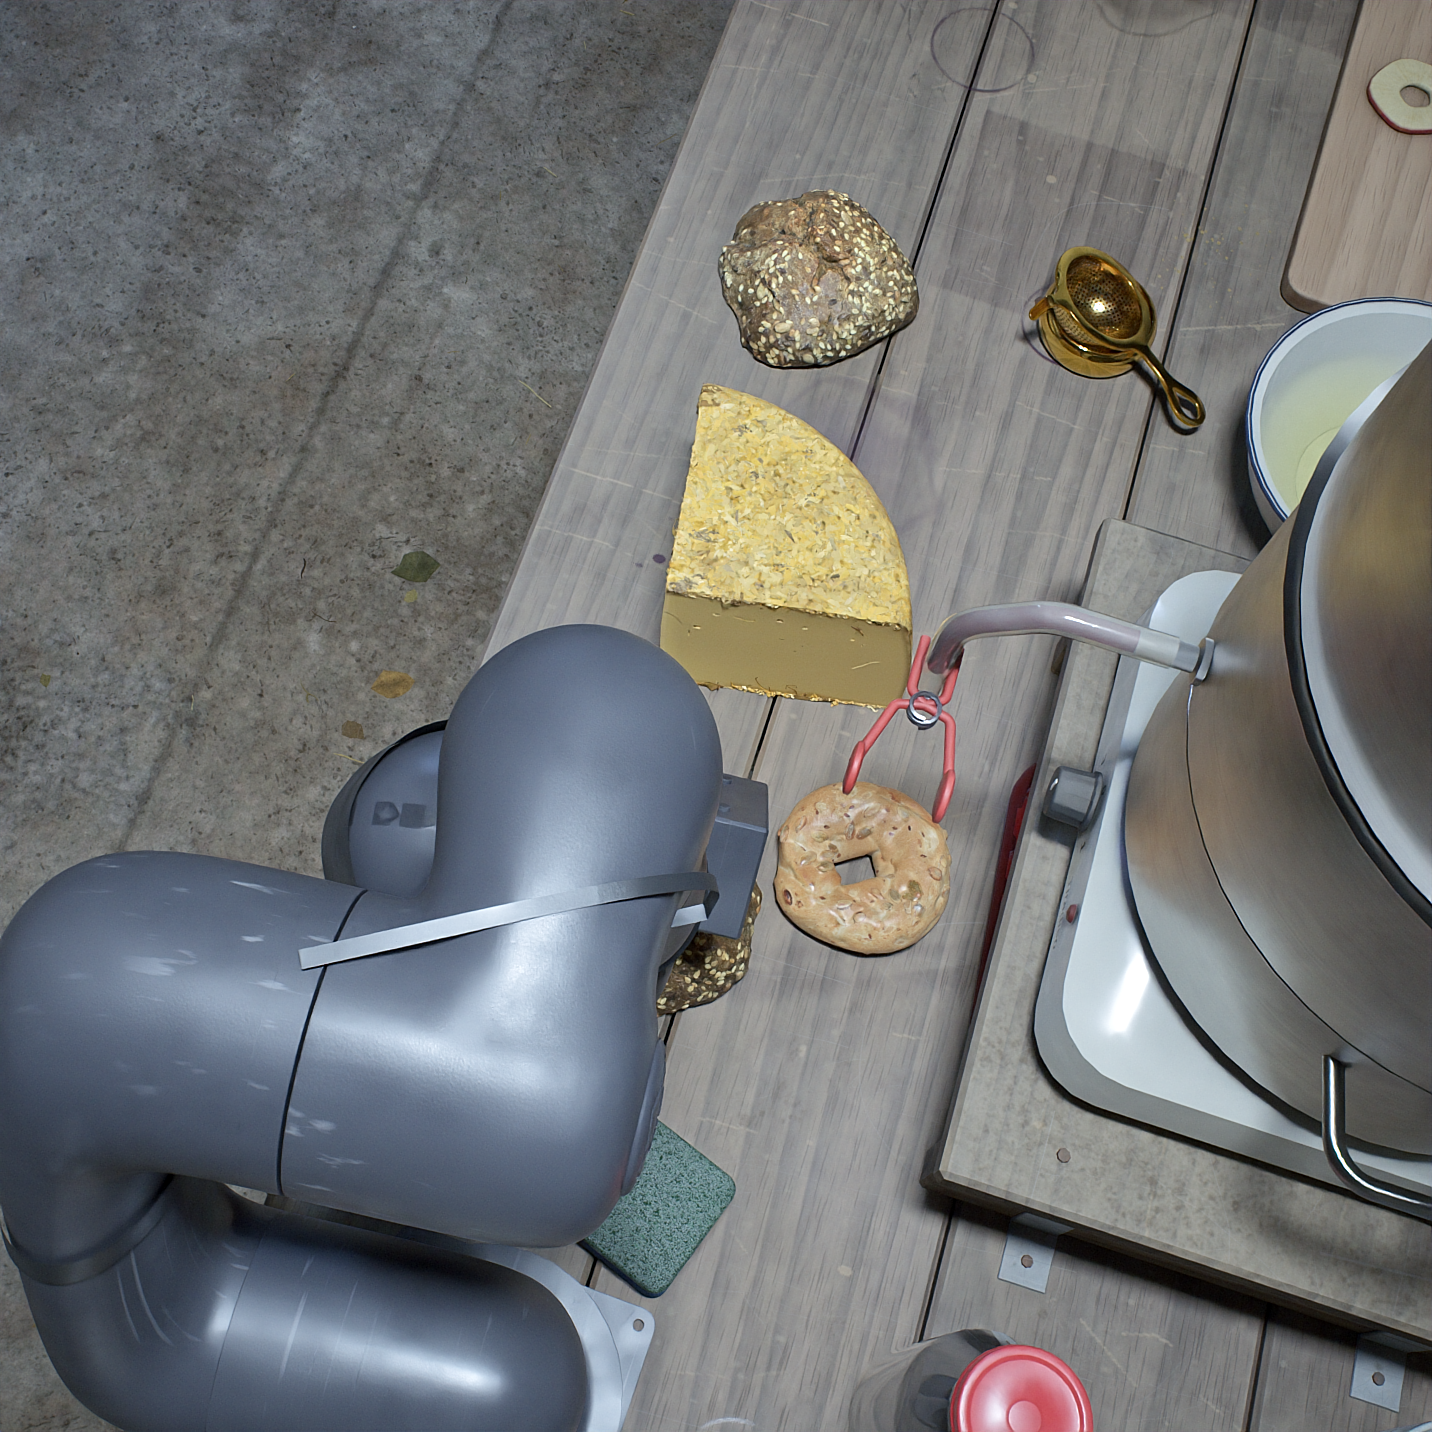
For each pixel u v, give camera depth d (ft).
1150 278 3.668
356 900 1.538
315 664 6.021
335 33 6.969
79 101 6.751
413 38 6.993
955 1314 2.898
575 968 1.472
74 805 5.774
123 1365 1.870
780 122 3.732
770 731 3.240
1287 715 1.908
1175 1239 2.580
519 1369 1.947
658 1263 2.784
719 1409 2.815
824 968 3.086
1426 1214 2.120
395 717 5.977
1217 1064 2.455
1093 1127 2.628
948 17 3.870
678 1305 2.866
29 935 1.472
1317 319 3.378
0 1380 5.150
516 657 1.604
